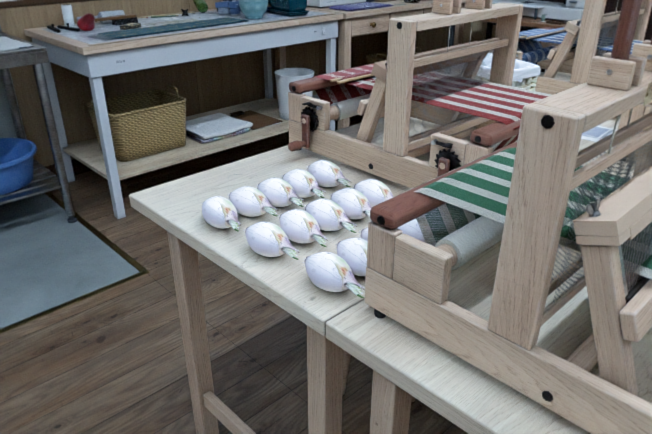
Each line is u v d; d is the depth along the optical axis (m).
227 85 3.656
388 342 0.758
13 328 1.923
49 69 2.786
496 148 1.095
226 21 2.856
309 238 0.966
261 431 1.527
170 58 2.559
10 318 1.972
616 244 0.536
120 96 2.929
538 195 0.560
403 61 1.090
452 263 0.761
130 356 1.797
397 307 0.767
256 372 1.733
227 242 1.001
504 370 0.663
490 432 0.627
